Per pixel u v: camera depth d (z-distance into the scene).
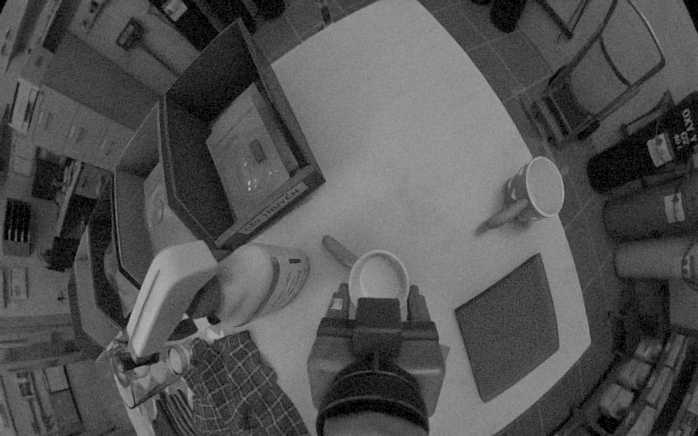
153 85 1.469
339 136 0.333
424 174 0.305
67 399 2.089
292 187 0.271
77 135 0.780
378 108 0.326
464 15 1.203
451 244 0.290
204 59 0.272
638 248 0.607
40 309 0.701
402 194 0.308
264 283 0.201
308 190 0.324
